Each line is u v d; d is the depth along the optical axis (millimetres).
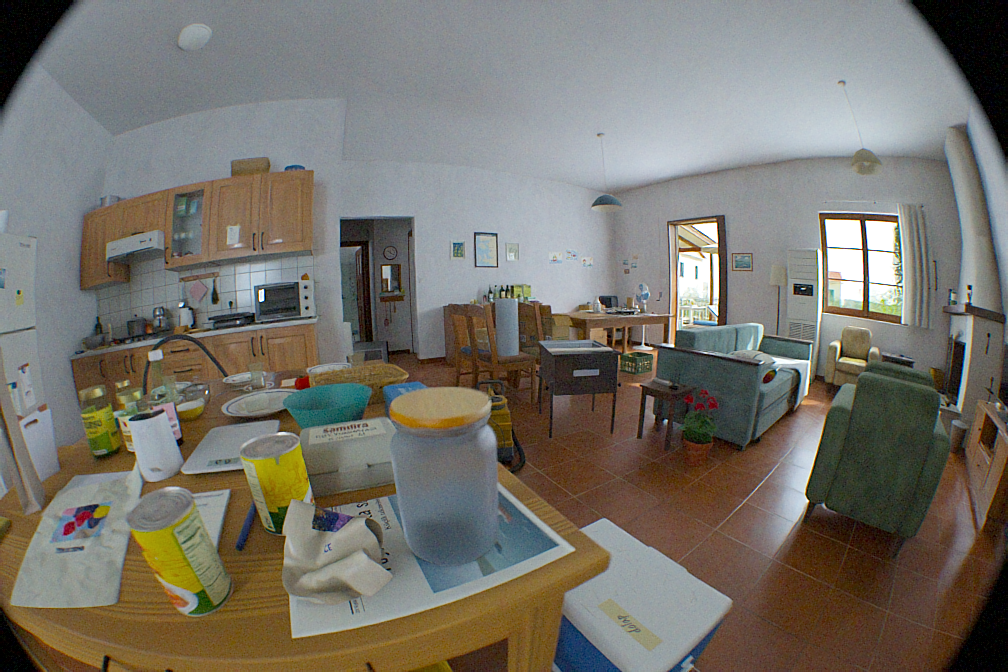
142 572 180
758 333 2955
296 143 2405
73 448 352
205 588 179
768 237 3659
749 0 812
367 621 217
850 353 2563
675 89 2272
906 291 1798
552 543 324
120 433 532
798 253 3084
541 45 1922
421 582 270
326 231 2724
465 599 252
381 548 294
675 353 2312
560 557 302
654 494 1578
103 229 1402
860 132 1523
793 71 1310
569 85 2523
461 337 4875
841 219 2571
